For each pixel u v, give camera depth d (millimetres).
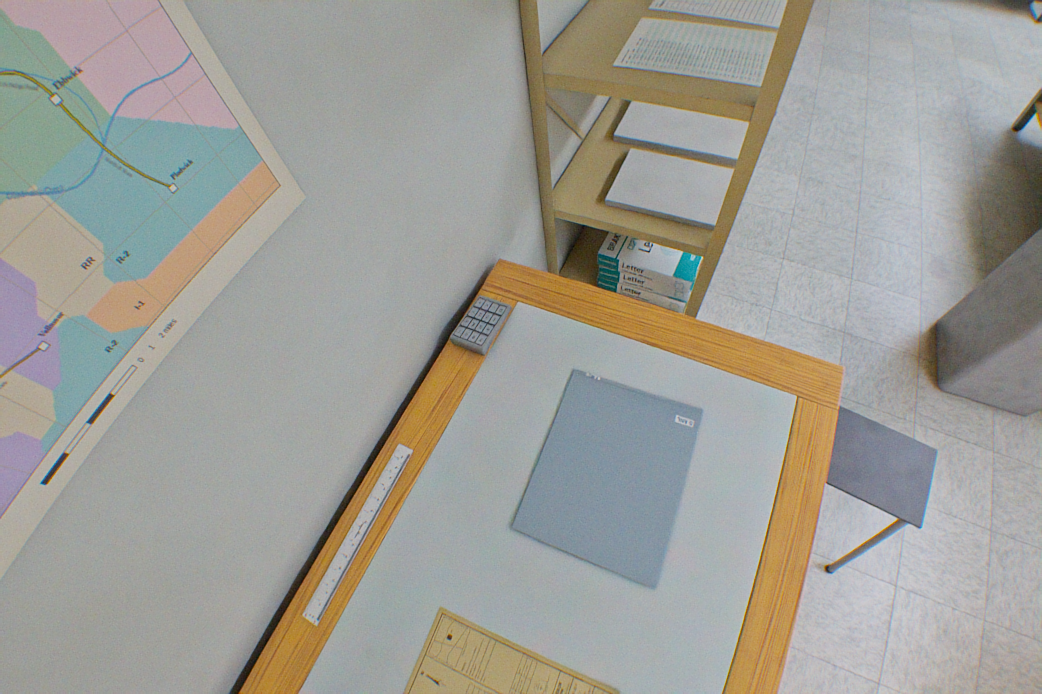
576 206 1099
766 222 2034
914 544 1309
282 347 517
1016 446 1393
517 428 750
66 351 305
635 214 1061
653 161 1121
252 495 545
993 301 1334
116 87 277
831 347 1685
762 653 546
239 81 361
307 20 395
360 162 529
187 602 492
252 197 413
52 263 279
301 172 457
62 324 297
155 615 452
